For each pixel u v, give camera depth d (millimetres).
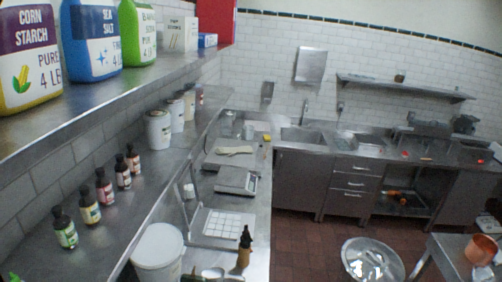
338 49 2473
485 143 2310
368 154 2276
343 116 2766
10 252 463
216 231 1232
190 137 1084
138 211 650
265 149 2176
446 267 1198
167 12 1186
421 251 2369
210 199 1508
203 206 1445
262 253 1183
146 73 636
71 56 478
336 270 2133
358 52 2466
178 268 981
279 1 2334
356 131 2777
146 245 945
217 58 2452
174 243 971
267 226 1349
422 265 1429
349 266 1613
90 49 481
